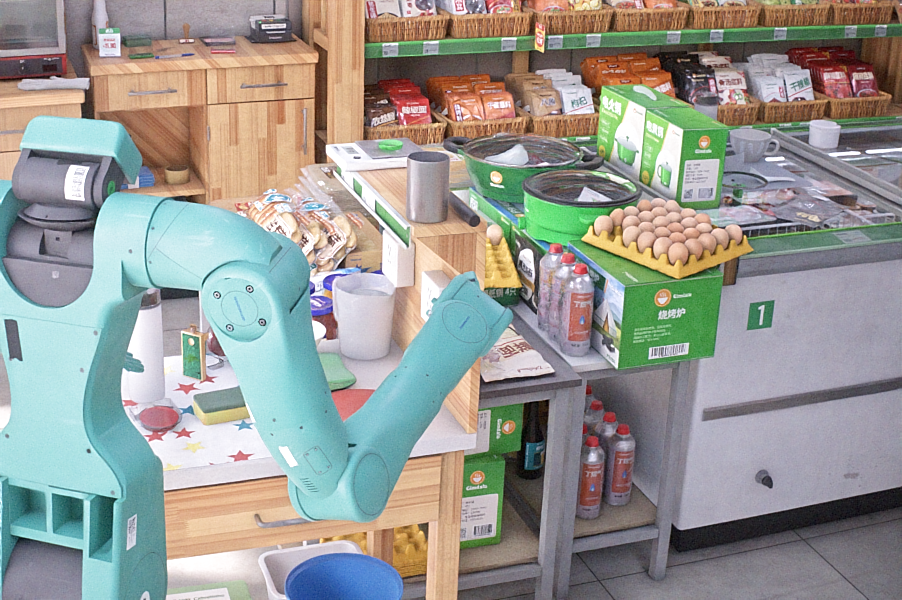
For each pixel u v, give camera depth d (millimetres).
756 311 3102
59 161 1494
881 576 3220
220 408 2268
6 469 1551
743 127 5203
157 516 1608
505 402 2847
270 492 2182
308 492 1512
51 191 1482
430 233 2110
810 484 3340
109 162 1481
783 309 3125
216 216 1440
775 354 3163
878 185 3510
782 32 5114
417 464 2246
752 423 3213
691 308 2896
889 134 4105
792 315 3139
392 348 2583
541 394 2867
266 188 4808
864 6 5187
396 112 4872
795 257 3048
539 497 3295
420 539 2994
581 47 4882
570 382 2848
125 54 4640
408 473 2247
